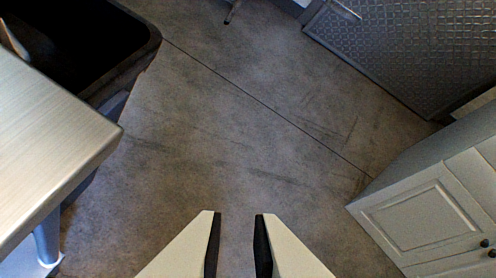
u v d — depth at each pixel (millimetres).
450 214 1218
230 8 1965
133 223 1153
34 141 269
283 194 1460
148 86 1461
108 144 297
